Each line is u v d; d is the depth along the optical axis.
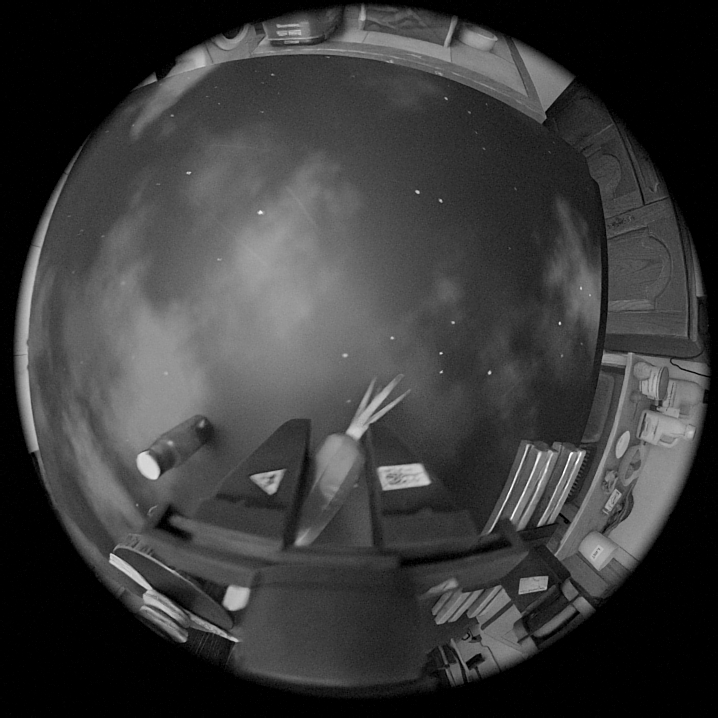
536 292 0.263
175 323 0.232
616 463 0.555
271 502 0.086
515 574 0.204
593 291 0.273
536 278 0.262
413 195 0.243
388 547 0.068
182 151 0.212
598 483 0.550
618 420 0.538
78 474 0.225
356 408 0.255
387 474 0.109
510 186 0.251
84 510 0.228
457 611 0.258
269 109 0.218
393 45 0.257
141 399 0.233
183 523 0.069
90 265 0.210
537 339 0.268
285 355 0.245
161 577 0.209
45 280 0.193
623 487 0.583
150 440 0.238
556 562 0.198
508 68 0.277
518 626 0.135
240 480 0.094
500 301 0.260
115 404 0.230
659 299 0.421
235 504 0.081
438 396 0.261
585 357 0.278
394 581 0.053
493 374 0.265
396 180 0.241
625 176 0.462
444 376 0.260
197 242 0.228
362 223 0.242
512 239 0.256
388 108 0.231
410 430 0.262
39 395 0.205
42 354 0.203
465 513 0.081
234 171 0.224
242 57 0.762
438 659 1.038
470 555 0.080
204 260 0.230
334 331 0.248
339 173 0.235
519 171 0.251
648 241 0.442
